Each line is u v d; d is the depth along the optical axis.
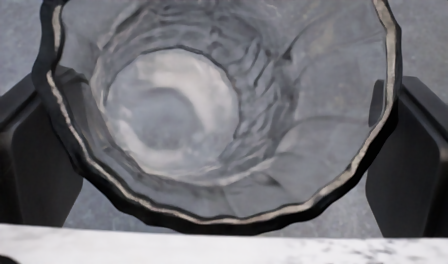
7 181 0.079
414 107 0.094
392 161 0.102
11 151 0.077
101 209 0.424
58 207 0.102
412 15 0.521
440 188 0.079
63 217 0.105
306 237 0.412
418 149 0.088
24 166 0.083
